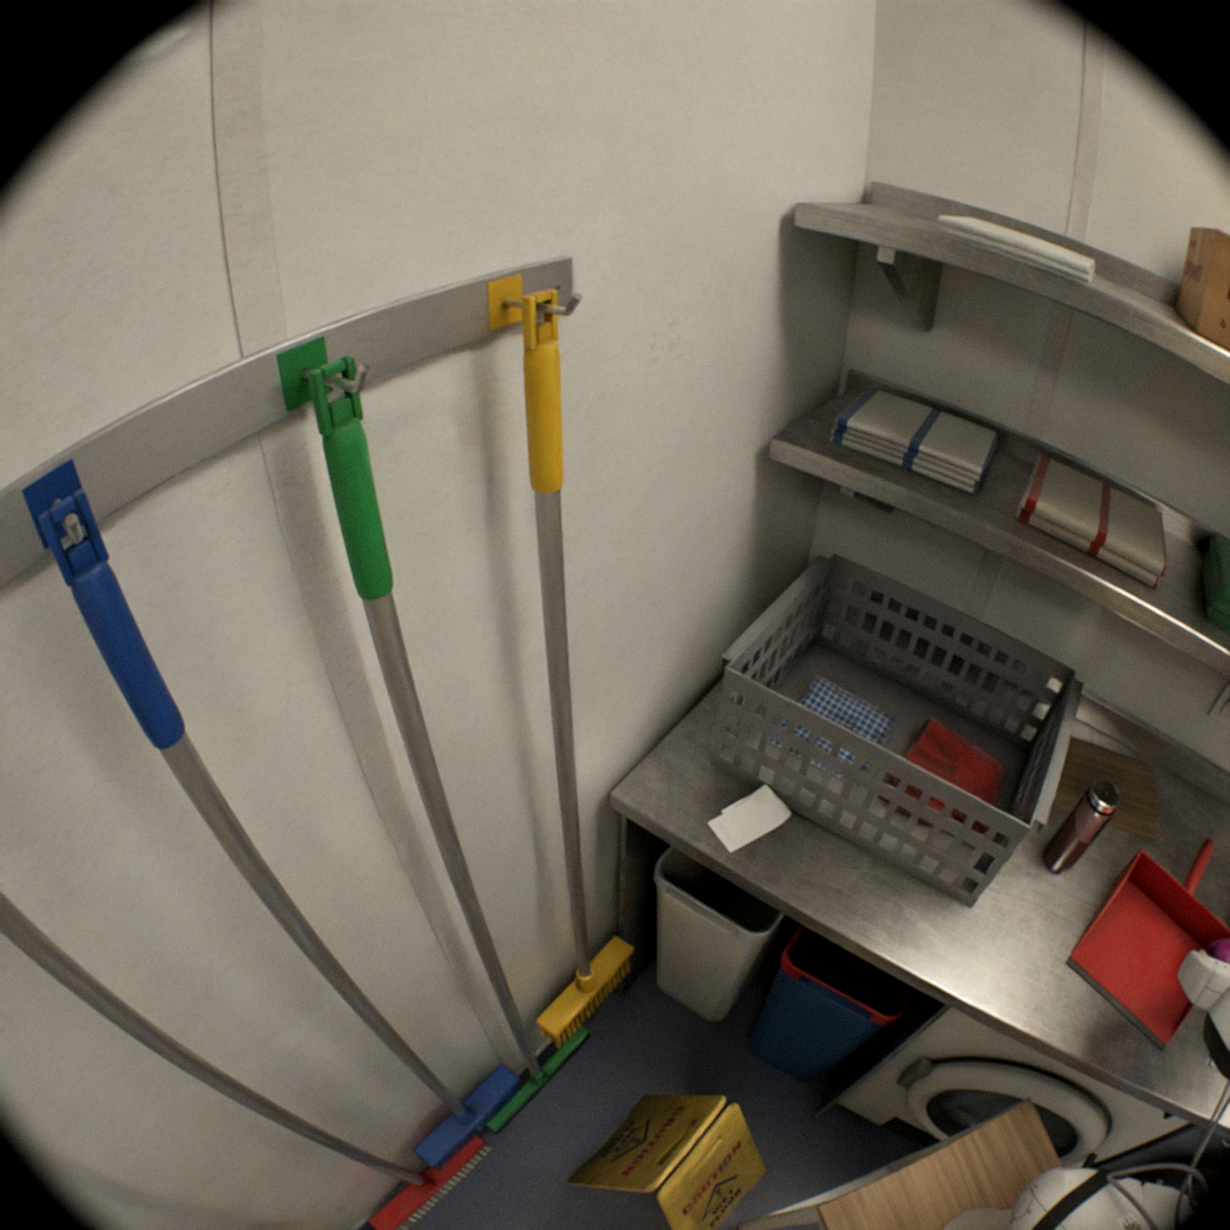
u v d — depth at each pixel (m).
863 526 1.305
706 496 0.941
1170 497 0.863
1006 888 0.913
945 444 0.906
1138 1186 0.395
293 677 0.507
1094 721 1.140
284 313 0.366
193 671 0.425
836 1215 0.699
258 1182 0.710
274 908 0.498
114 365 0.287
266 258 0.332
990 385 0.988
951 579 1.237
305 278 0.364
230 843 0.435
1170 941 0.801
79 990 0.339
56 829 0.355
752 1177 1.235
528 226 0.486
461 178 0.413
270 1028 0.634
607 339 0.633
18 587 0.286
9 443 0.249
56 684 0.330
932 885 0.921
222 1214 0.656
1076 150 0.655
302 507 0.448
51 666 0.323
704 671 1.212
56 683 0.330
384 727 0.621
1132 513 0.822
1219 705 0.939
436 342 0.465
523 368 0.509
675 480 0.856
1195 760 1.009
